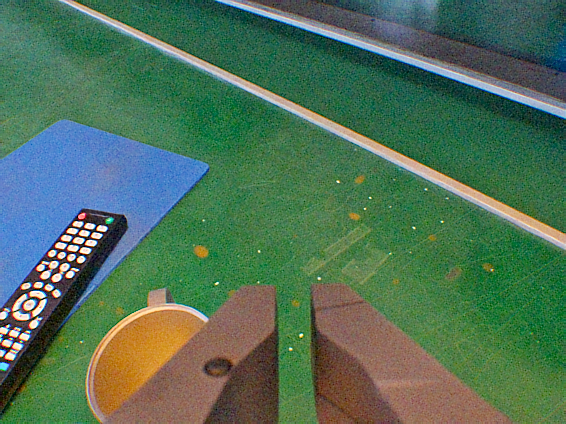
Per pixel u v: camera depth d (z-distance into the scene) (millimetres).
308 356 317
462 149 482
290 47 708
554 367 297
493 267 363
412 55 638
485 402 62
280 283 366
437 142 494
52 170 499
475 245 381
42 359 328
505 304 336
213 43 741
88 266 366
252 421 82
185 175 475
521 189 429
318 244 395
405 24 749
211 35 768
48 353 331
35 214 445
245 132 534
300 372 308
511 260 367
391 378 69
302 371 308
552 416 273
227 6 874
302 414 287
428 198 429
